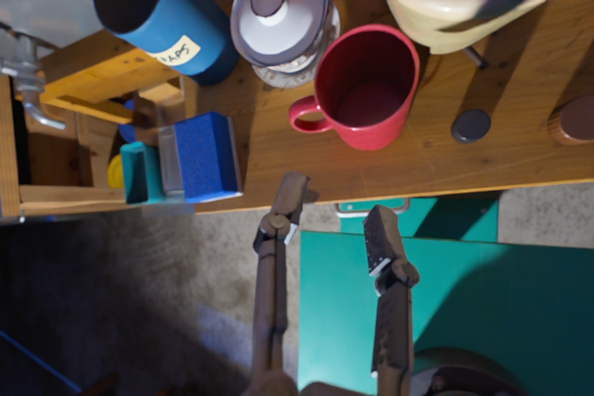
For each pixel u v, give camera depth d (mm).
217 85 346
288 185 111
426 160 262
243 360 1406
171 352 1583
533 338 345
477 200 1001
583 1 218
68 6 326
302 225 1265
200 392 1515
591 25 216
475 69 245
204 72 316
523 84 233
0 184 540
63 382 1969
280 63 249
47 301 2007
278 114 316
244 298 1392
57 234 1937
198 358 1513
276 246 83
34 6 321
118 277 1724
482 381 328
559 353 336
